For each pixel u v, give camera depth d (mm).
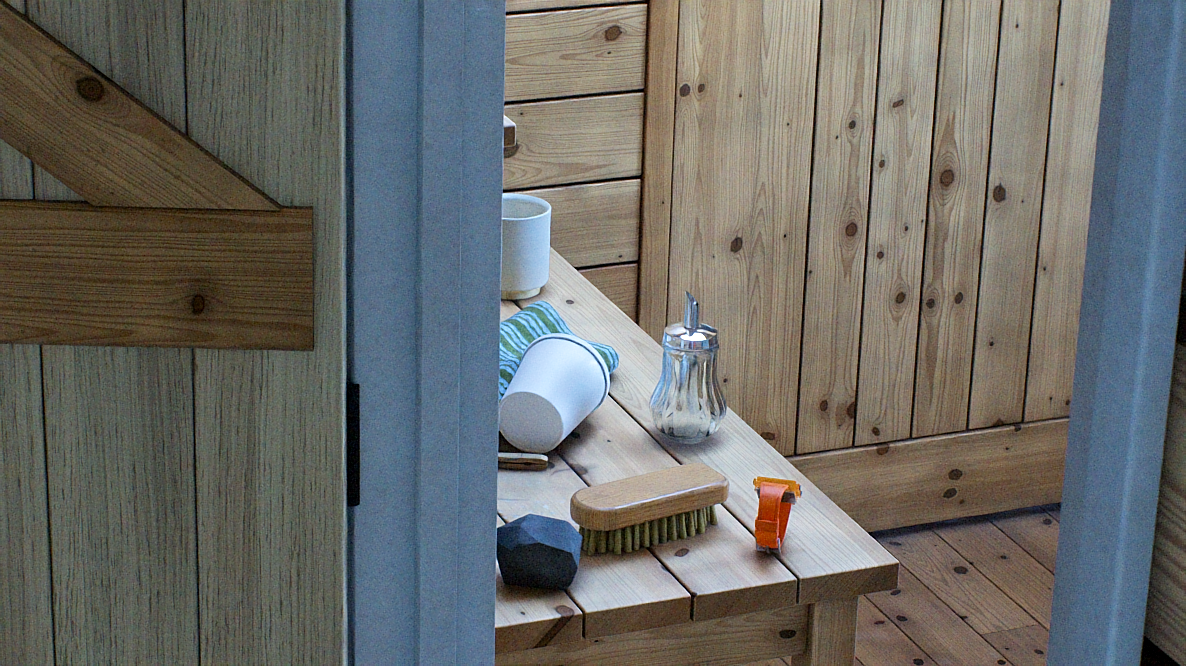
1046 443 4420
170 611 2084
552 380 2859
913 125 4142
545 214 3218
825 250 4162
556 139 3929
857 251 4183
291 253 1973
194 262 1975
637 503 2670
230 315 1990
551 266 3341
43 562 2069
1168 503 1118
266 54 1932
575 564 2598
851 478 4311
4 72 1927
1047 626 4135
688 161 4020
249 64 1934
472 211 2055
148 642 2093
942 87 4137
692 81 3978
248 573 2073
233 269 1977
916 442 4331
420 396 2080
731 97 4009
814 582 2656
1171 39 1052
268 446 2037
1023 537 4392
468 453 2124
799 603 2659
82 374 2016
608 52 3911
